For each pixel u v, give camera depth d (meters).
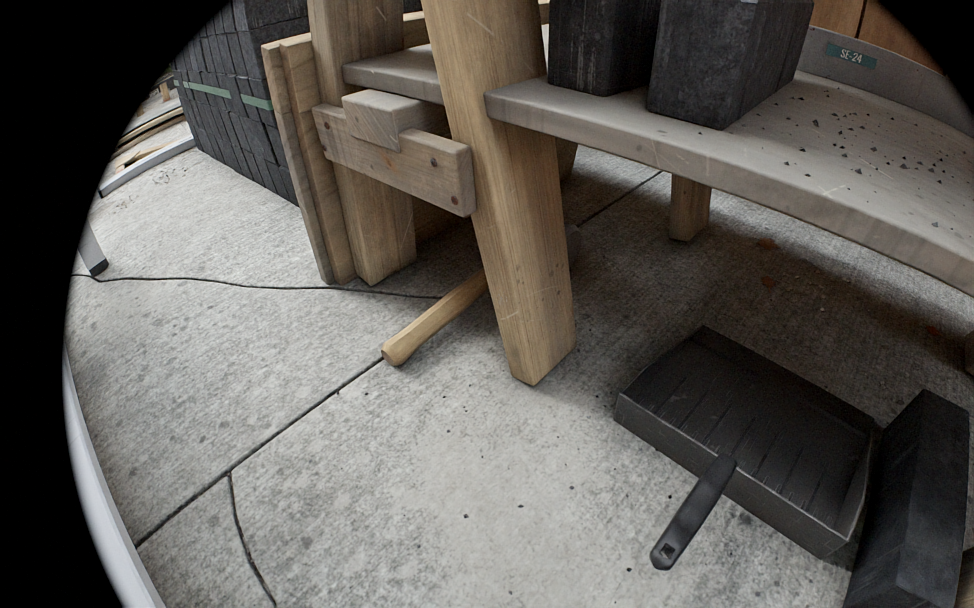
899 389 0.517
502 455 0.438
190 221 0.754
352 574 0.353
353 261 0.605
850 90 0.395
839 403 0.495
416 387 0.495
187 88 0.825
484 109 0.305
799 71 0.433
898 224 0.190
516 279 0.400
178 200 0.819
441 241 0.705
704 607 0.345
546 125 0.283
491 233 0.373
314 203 0.510
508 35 0.295
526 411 0.477
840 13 0.501
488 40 0.284
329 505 0.394
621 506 0.405
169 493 0.390
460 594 0.348
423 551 0.370
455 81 0.295
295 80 0.381
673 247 0.715
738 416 0.477
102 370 0.495
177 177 0.905
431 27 0.277
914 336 0.589
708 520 0.398
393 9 0.375
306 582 0.346
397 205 0.555
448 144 0.324
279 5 0.544
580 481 0.422
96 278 0.639
